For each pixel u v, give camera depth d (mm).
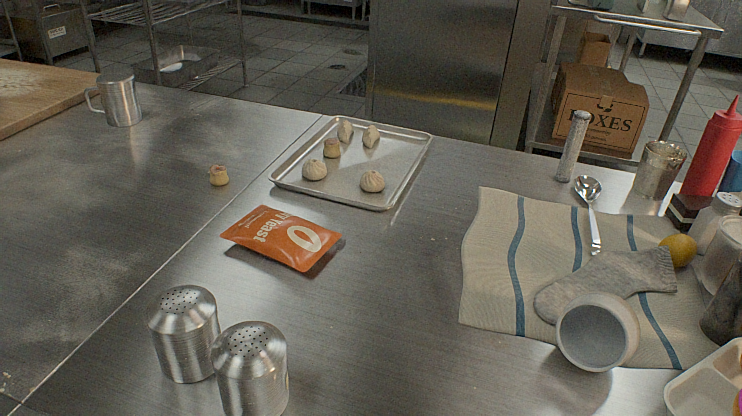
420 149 979
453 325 592
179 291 490
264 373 425
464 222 778
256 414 453
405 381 521
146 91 1177
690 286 672
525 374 536
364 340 566
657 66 4534
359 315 598
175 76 2791
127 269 643
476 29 2068
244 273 650
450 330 585
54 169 847
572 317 574
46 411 464
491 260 699
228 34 4602
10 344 528
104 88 952
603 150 2332
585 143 2377
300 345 554
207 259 670
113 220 732
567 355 521
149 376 507
